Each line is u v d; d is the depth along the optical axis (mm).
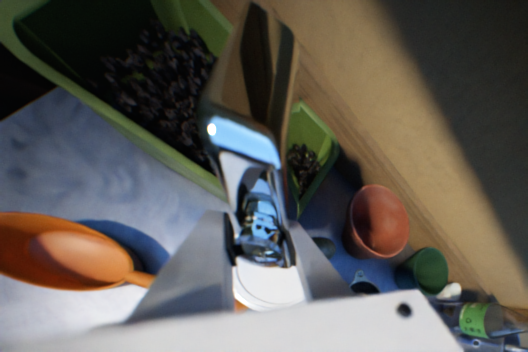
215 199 229
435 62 195
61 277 168
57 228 162
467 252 431
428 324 58
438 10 167
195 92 175
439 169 292
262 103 63
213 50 185
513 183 261
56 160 169
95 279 180
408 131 265
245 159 62
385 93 239
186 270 61
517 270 406
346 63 231
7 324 160
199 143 191
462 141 245
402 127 265
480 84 194
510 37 162
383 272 372
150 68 170
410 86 222
